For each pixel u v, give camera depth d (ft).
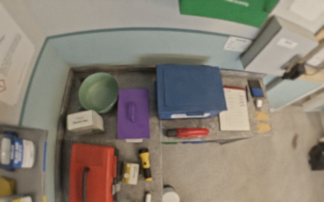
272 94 4.406
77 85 2.920
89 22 1.811
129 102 2.507
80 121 2.166
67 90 2.721
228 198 5.024
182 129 2.639
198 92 2.370
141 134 2.354
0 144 1.082
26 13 1.307
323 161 4.591
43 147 1.157
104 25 1.909
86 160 1.945
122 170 2.479
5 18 0.974
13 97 1.336
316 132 6.223
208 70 2.522
